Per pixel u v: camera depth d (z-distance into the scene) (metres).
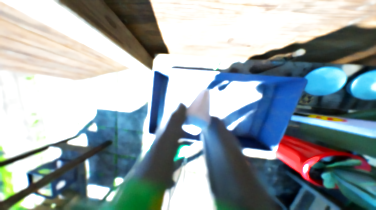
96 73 0.793
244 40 0.199
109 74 0.882
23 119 1.130
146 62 0.276
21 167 1.328
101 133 1.033
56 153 0.845
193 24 0.170
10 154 1.289
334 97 0.240
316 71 0.223
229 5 0.131
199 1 0.129
